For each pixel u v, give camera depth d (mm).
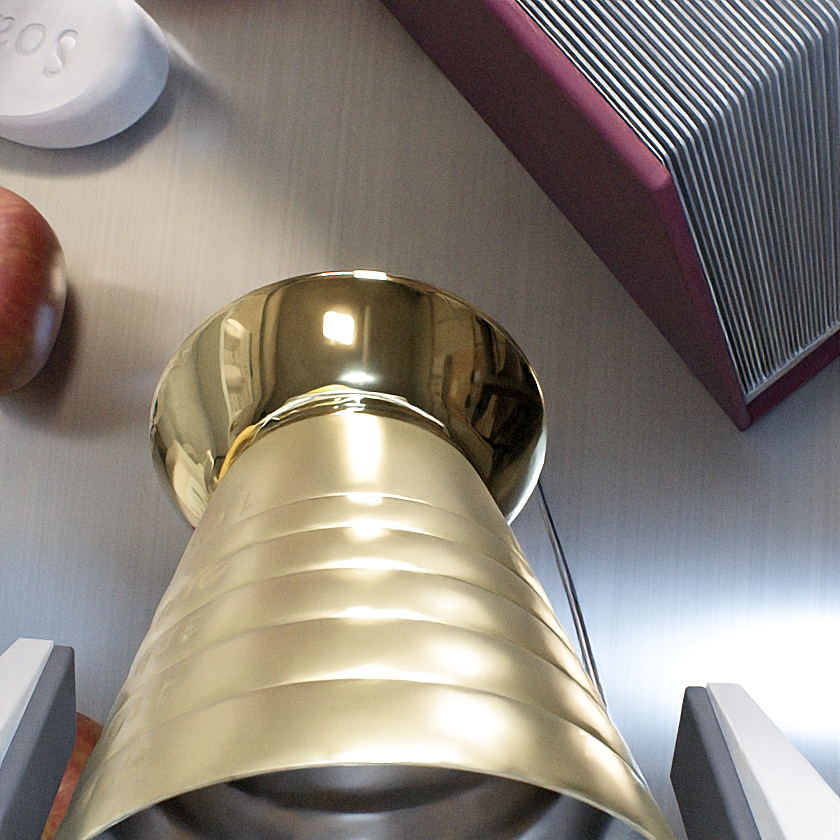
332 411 153
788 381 375
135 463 425
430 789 156
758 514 375
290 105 433
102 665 416
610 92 216
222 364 159
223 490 148
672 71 214
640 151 210
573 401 394
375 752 102
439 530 133
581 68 218
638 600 380
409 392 157
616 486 387
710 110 216
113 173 445
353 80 429
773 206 261
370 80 427
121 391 430
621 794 109
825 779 358
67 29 428
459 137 417
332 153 426
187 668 117
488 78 305
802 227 282
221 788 151
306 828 153
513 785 150
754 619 371
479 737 105
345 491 137
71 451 431
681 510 381
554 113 245
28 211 402
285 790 155
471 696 110
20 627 426
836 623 365
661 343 390
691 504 381
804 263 304
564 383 395
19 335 395
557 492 391
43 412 436
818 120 239
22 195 453
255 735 104
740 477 378
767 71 214
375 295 158
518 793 149
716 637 373
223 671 113
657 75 217
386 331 157
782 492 375
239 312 160
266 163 431
